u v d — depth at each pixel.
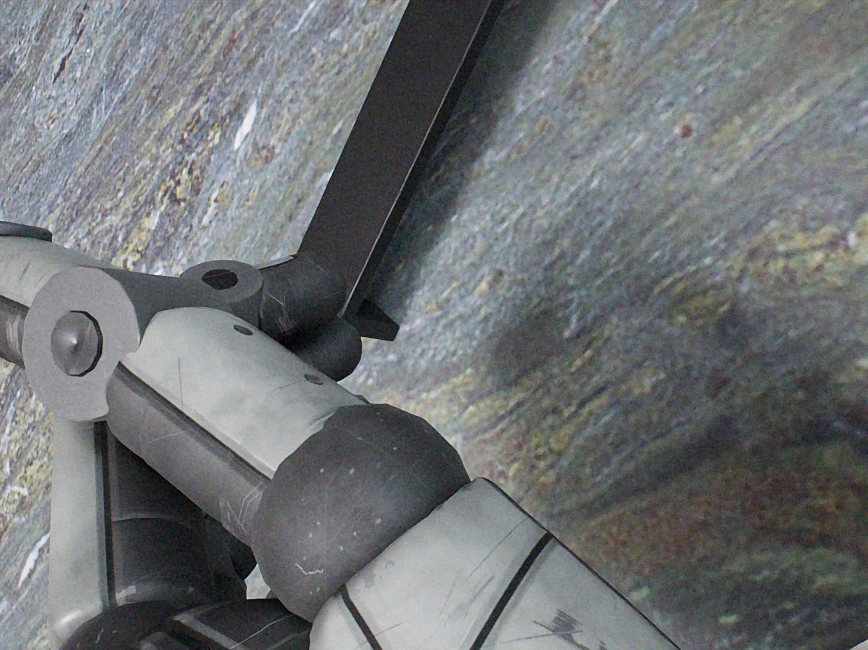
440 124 0.198
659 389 0.188
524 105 0.215
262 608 0.069
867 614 0.161
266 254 0.270
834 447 0.166
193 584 0.077
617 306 0.196
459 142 0.227
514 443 0.210
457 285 0.224
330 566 0.063
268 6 0.278
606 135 0.200
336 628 0.060
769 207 0.176
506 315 0.214
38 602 0.340
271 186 0.271
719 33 0.185
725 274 0.181
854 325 0.165
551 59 0.211
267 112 0.275
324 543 0.064
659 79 0.193
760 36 0.180
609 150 0.200
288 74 0.270
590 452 0.198
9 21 0.387
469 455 0.218
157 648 0.066
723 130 0.183
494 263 0.217
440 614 0.058
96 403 0.076
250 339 0.078
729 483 0.178
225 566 0.127
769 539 0.172
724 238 0.182
